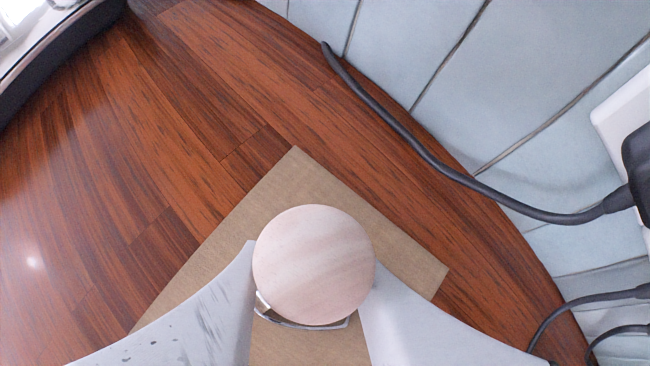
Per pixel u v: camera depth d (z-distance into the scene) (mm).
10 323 74
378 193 171
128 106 163
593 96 75
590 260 121
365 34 171
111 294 118
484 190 155
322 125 182
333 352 129
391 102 199
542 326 143
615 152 71
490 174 170
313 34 205
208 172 158
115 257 127
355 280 65
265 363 121
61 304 102
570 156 107
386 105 197
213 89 179
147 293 125
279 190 157
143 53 183
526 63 100
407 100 188
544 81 97
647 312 71
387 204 169
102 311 112
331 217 71
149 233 138
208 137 165
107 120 156
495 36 105
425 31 136
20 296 87
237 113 175
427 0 119
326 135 179
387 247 155
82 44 159
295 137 175
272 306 64
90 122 153
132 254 131
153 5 209
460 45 127
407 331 54
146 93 169
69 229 123
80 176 138
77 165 140
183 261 137
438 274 154
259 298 115
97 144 149
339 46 195
